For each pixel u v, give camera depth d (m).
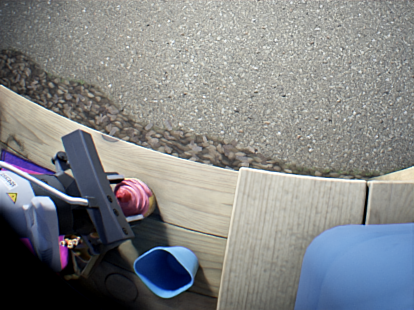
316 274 0.122
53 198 0.208
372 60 1.455
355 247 0.113
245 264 0.174
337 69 1.422
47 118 0.420
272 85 1.363
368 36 1.525
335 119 1.291
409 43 1.514
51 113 0.426
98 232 0.202
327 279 0.102
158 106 1.263
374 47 1.493
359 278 0.078
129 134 1.175
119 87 1.289
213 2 1.580
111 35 1.431
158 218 0.362
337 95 1.352
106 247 0.233
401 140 1.241
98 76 1.304
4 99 0.418
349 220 0.199
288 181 0.216
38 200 0.166
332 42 1.497
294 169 1.162
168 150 1.159
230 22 1.523
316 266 0.130
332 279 0.096
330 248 0.135
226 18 1.534
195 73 1.366
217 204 0.388
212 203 0.388
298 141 1.230
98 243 0.233
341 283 0.086
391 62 1.447
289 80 1.380
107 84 1.289
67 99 1.215
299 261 0.178
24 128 0.398
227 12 1.553
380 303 0.055
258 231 0.191
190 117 1.252
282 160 1.181
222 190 0.401
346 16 1.582
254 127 1.253
